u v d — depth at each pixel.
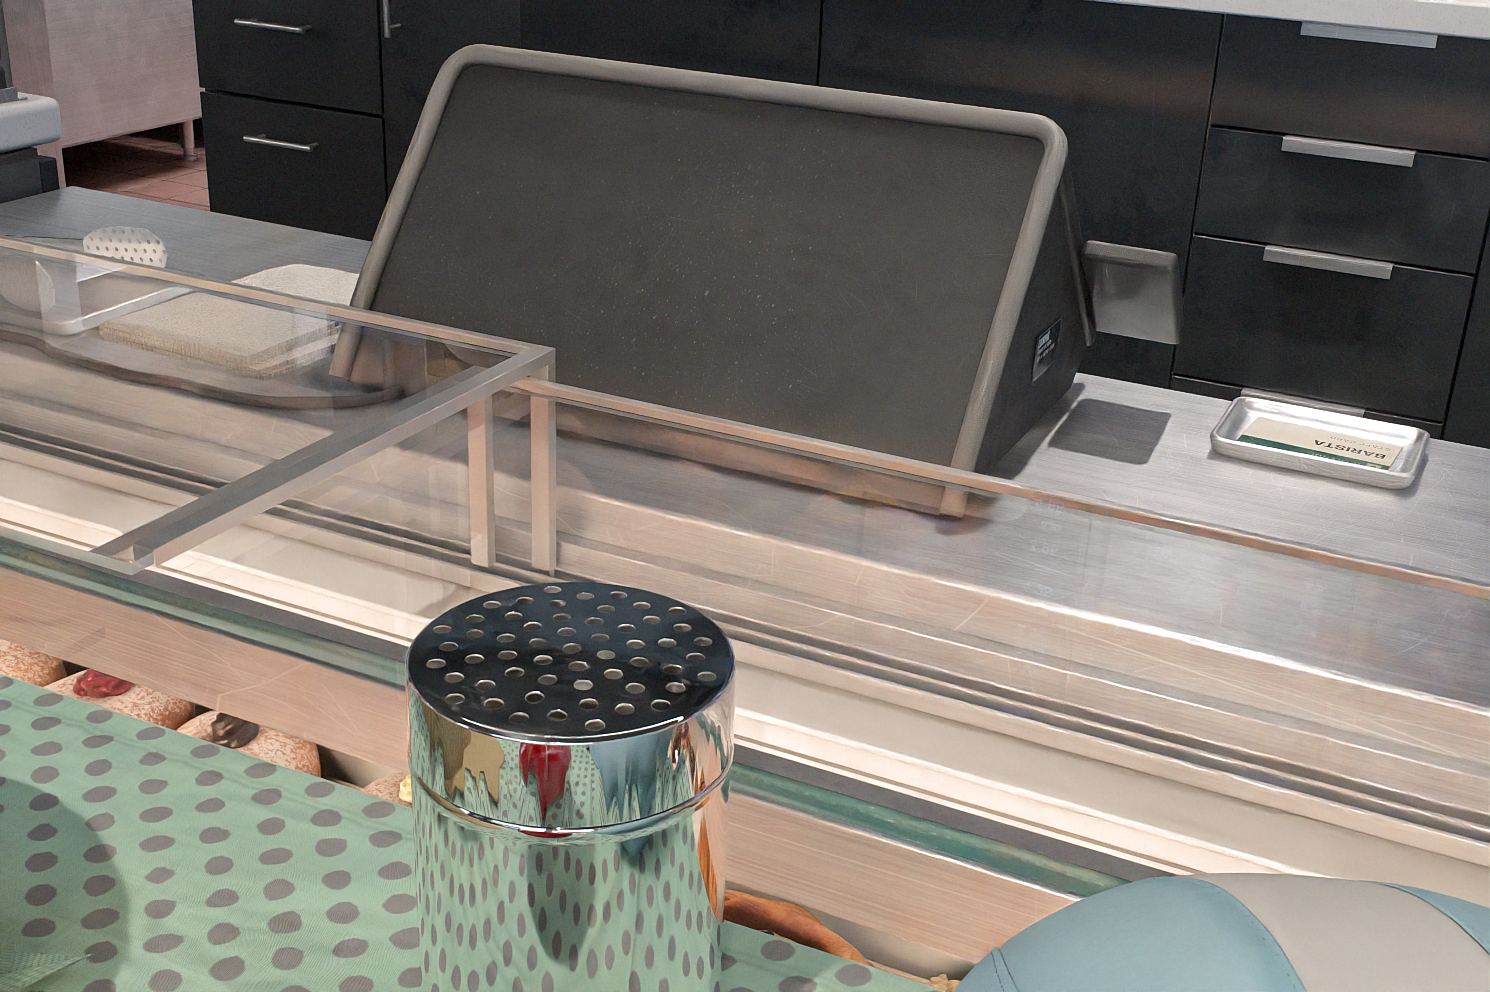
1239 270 2.279
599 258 0.994
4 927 0.423
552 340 0.989
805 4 2.420
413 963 0.418
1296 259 2.223
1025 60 2.308
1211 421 1.043
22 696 0.525
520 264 1.011
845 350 0.925
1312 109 2.168
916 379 0.906
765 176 0.974
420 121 1.057
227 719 0.878
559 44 2.618
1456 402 2.213
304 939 0.425
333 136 3.250
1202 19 2.189
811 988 0.416
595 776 0.335
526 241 1.014
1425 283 2.180
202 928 0.427
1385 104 2.128
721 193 0.981
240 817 0.471
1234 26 2.175
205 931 0.426
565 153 1.025
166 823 0.467
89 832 0.462
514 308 1.003
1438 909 0.257
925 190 0.938
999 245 0.914
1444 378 2.210
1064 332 1.034
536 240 1.012
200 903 0.436
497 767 0.335
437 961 0.368
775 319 0.944
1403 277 2.189
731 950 0.428
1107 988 0.243
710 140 0.994
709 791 0.356
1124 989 0.241
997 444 0.949
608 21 2.567
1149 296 1.011
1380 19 2.069
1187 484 0.948
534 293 1.001
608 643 0.365
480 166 1.043
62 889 0.439
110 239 1.314
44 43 4.247
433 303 1.023
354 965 0.416
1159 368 2.373
